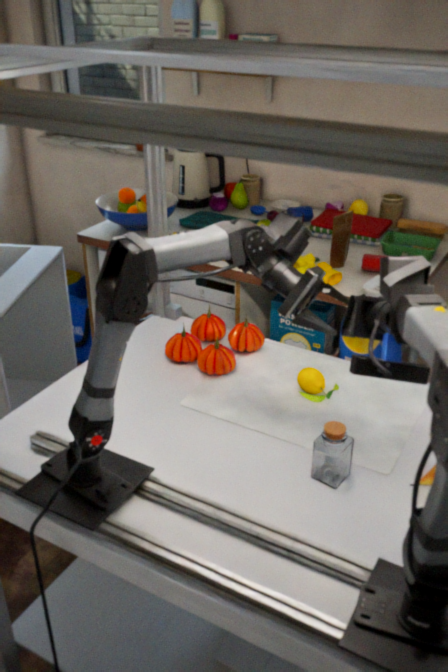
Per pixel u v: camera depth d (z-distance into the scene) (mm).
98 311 1119
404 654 926
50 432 1434
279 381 1610
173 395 1560
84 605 1727
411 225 2234
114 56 1085
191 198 2514
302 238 1219
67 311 2498
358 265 2035
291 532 1137
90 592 1763
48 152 3127
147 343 1780
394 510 1226
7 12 2901
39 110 813
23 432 1434
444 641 933
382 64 1316
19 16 2877
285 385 1595
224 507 1190
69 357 2599
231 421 1466
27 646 1621
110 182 3009
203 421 1470
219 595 1058
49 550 2196
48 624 1248
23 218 3310
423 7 2060
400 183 2330
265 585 1075
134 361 1697
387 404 1525
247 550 1140
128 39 1493
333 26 2222
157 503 1242
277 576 1091
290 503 1242
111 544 1152
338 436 1234
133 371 1654
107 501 1184
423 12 2066
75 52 1120
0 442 1403
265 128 663
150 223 1786
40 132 3099
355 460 1349
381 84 2221
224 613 1050
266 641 1042
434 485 825
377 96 2244
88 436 1158
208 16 2309
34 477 1251
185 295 2239
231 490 1273
